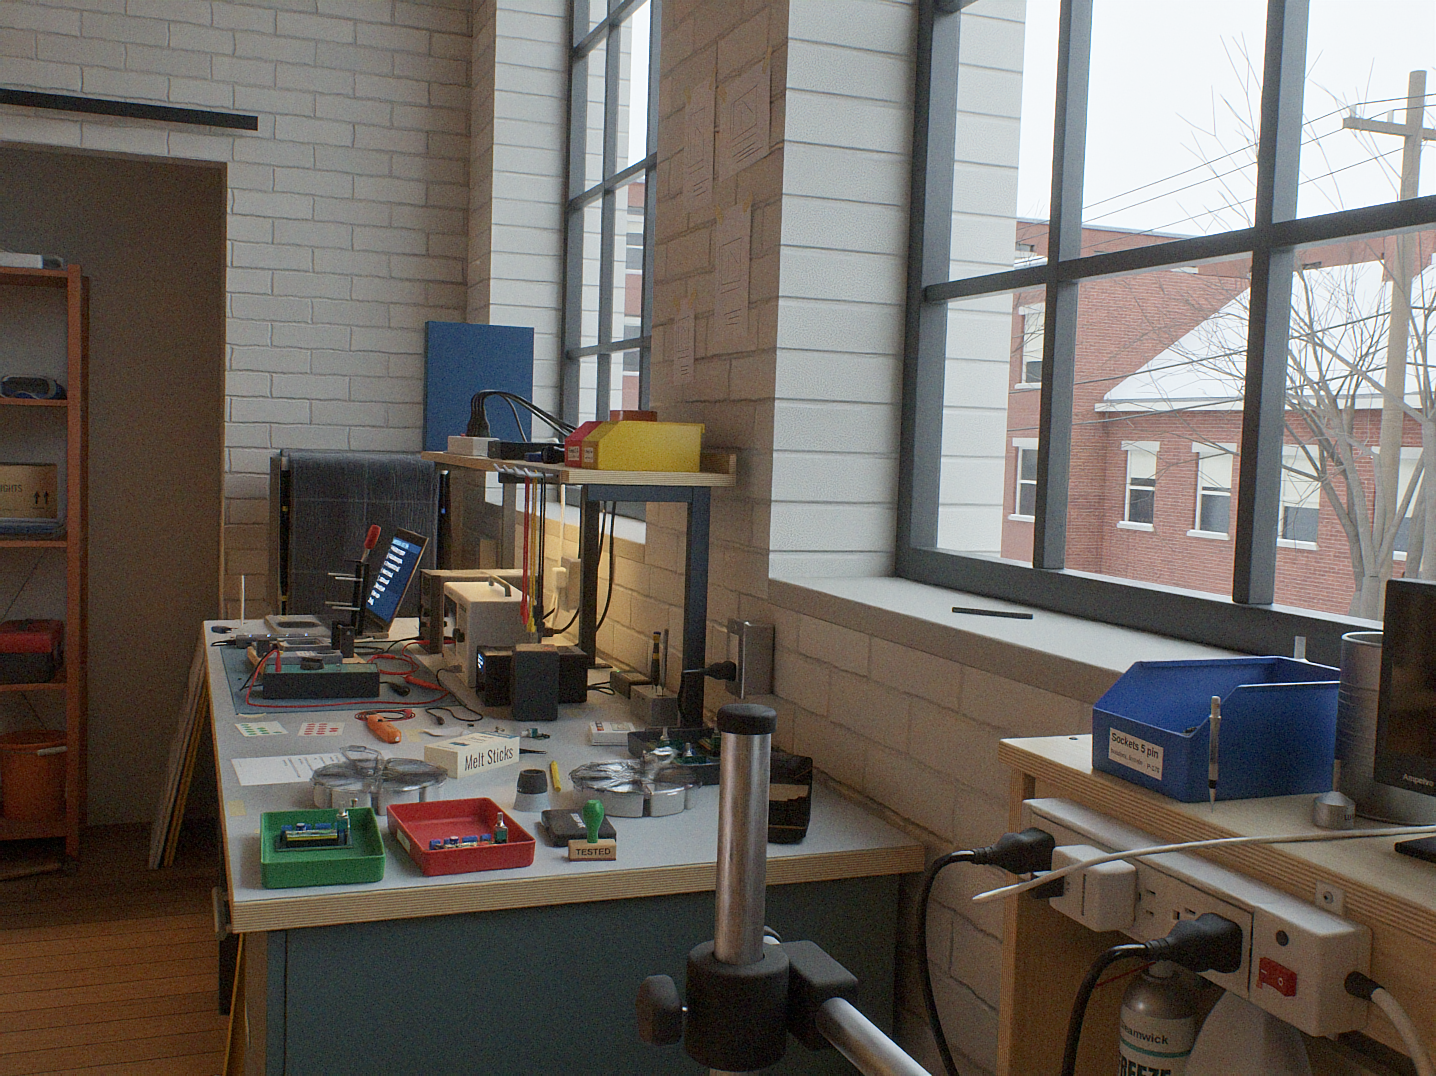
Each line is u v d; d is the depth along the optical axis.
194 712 4.225
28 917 3.787
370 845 1.508
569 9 4.026
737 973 0.684
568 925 1.465
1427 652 0.817
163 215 4.598
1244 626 1.455
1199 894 0.815
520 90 3.994
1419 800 0.864
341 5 4.133
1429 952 0.710
